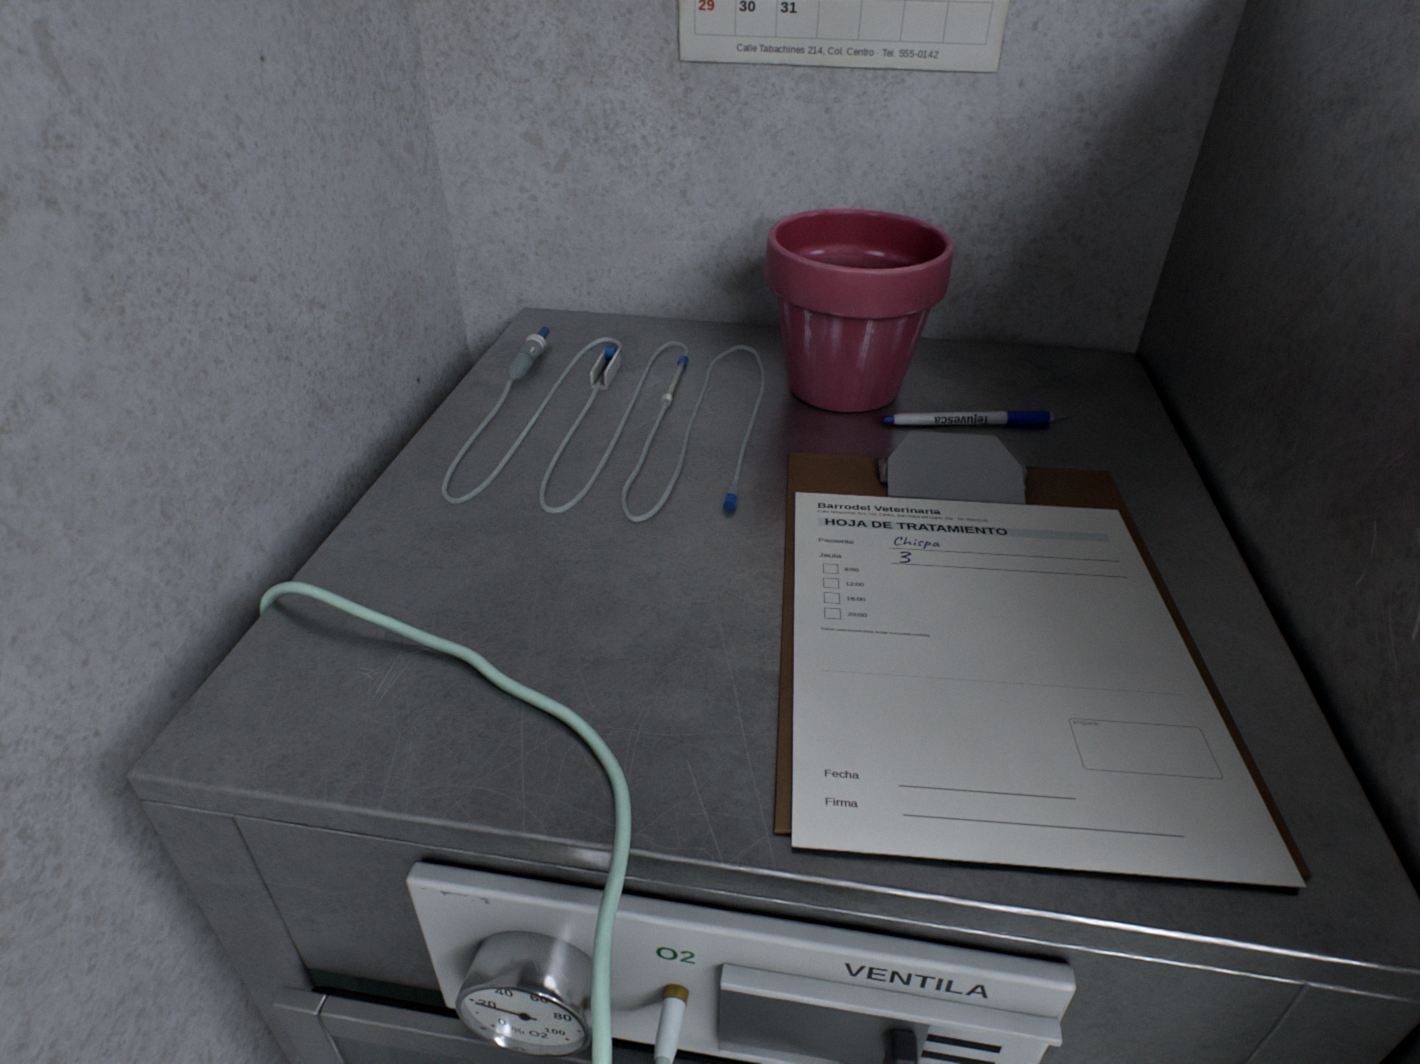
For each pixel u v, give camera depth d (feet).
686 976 1.383
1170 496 2.044
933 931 1.277
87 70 1.481
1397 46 1.539
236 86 1.834
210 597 1.918
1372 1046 1.265
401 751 1.429
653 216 2.742
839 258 2.444
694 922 1.305
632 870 1.312
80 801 1.626
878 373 2.257
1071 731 1.460
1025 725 1.469
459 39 2.539
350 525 1.922
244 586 2.029
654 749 1.437
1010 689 1.535
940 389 2.462
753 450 2.190
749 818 1.334
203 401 1.835
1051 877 1.260
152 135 1.631
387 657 1.600
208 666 1.935
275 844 1.434
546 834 1.309
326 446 2.300
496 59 2.554
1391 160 1.522
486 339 3.083
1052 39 2.307
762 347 2.670
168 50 1.647
